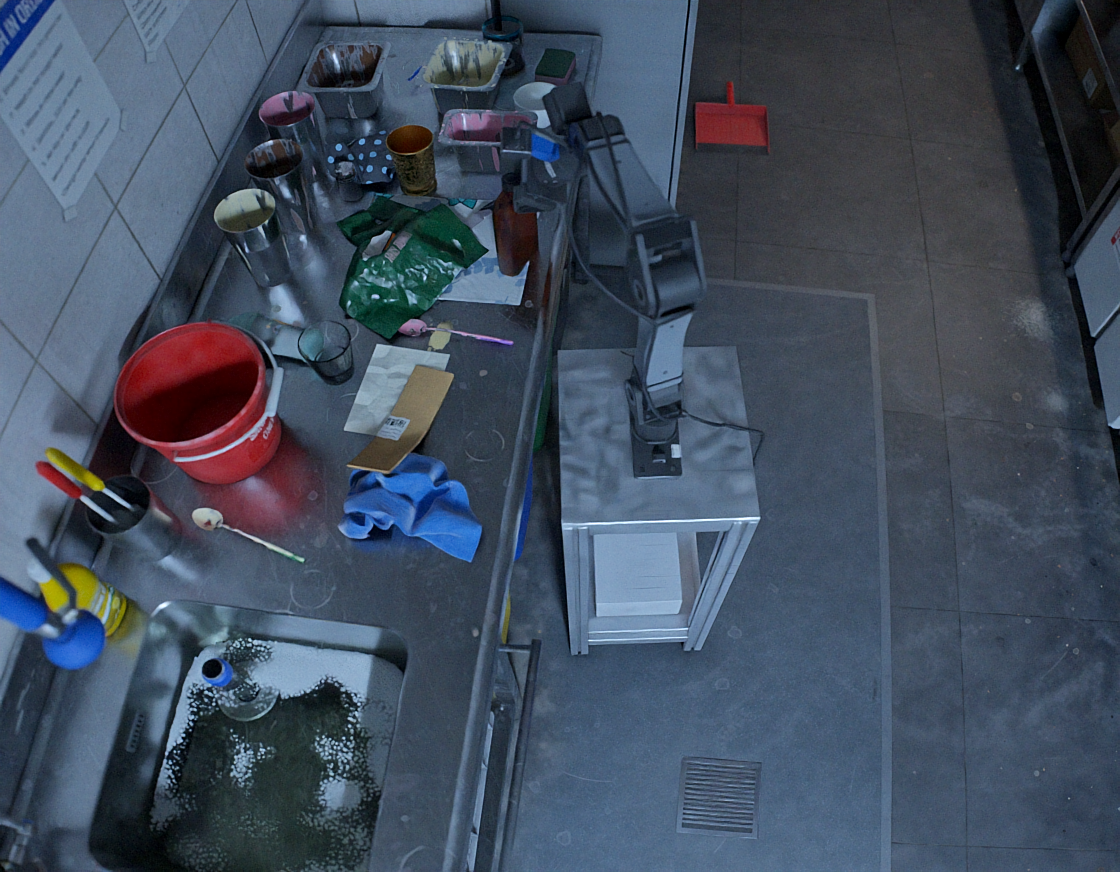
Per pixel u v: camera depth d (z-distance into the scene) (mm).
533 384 1479
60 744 1181
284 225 1621
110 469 1351
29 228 1106
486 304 1566
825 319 2655
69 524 1250
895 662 2142
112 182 1283
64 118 1137
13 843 1108
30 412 1158
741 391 1522
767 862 1912
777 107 3134
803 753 2034
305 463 1410
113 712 1207
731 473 1445
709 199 2898
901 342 2618
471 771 1175
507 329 1539
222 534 1348
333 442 1429
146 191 1383
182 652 1379
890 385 2542
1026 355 2599
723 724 2071
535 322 1547
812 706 2090
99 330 1306
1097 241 2506
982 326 2651
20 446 1143
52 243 1161
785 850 1925
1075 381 2554
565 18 1960
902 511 2345
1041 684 2107
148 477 1397
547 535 2311
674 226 1119
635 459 1446
